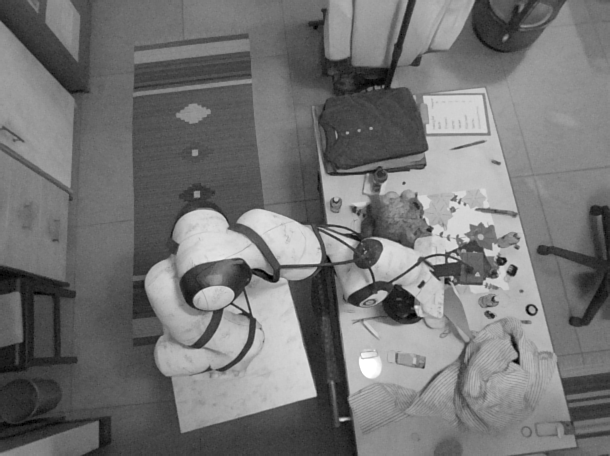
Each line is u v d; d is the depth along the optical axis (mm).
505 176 1441
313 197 2224
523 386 1140
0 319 1638
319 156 1481
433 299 1017
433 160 1464
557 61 2404
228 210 2214
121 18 2571
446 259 1353
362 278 923
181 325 818
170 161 2299
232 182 2256
